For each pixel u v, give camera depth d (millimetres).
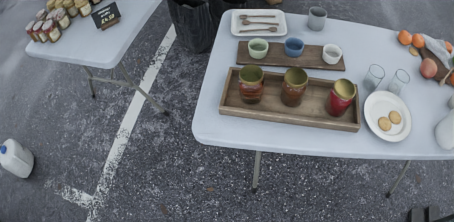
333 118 732
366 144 685
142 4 1116
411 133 690
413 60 862
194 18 1601
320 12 938
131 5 1122
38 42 1056
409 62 856
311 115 742
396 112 726
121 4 1139
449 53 855
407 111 717
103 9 989
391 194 1228
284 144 704
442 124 639
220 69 861
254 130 732
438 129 659
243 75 697
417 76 816
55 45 1017
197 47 1857
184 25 1703
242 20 993
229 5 1583
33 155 1464
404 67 842
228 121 752
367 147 680
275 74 796
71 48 987
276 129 731
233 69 814
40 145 1520
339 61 845
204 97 802
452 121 580
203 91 814
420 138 677
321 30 955
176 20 1728
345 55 879
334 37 932
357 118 696
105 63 921
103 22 1027
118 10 1037
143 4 1115
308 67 840
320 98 773
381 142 684
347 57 873
